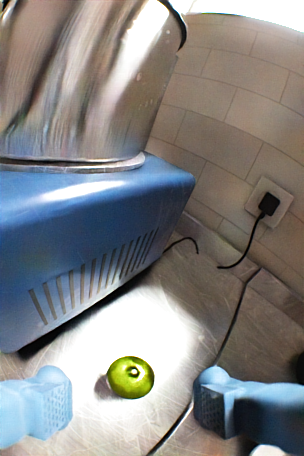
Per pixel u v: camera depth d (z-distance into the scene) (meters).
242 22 0.149
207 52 0.247
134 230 0.164
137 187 0.132
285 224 0.288
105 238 0.133
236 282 0.355
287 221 0.283
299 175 0.242
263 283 0.330
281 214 0.278
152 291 0.271
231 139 0.309
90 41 0.053
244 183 0.323
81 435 0.068
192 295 0.289
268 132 0.255
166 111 0.376
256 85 0.226
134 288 0.265
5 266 0.067
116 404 0.115
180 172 0.205
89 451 0.052
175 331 0.221
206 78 0.283
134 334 0.200
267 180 0.279
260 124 0.259
